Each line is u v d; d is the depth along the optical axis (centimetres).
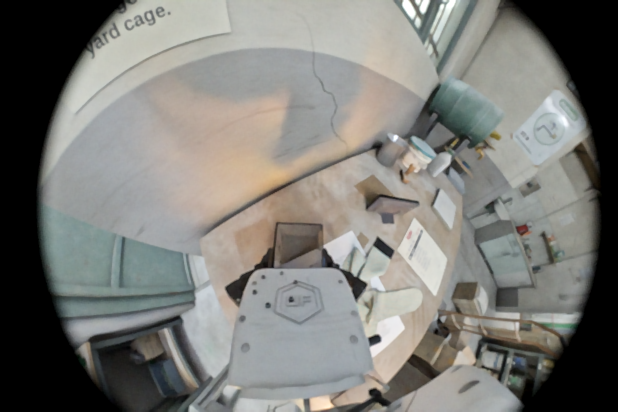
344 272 13.8
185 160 11.1
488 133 20.4
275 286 8.6
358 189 34.0
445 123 39.0
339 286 9.4
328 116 23.0
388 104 29.4
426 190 40.0
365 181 36.1
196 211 18.3
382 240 26.9
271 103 14.2
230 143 15.0
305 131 23.2
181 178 12.1
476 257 116.7
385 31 8.3
